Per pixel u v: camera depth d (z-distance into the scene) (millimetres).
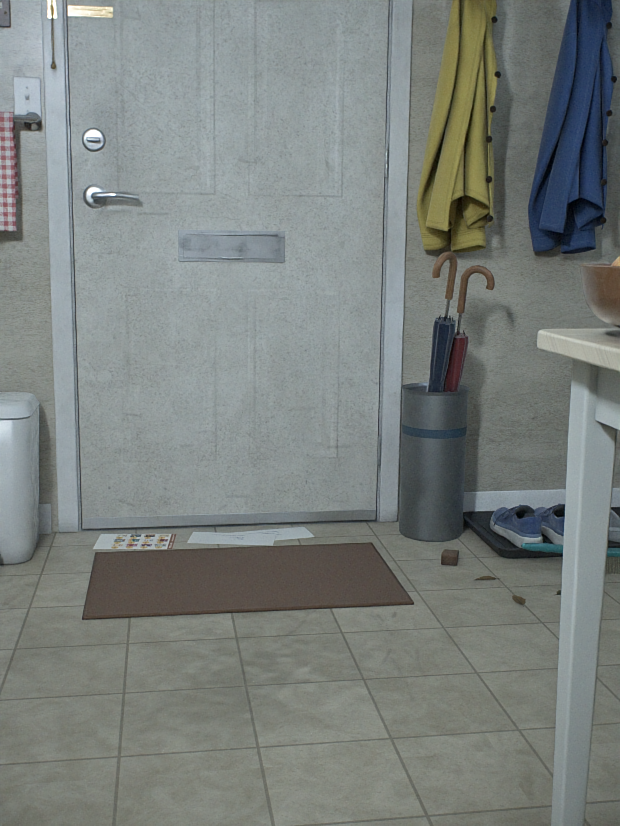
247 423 2828
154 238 2697
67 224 2643
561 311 2916
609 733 1683
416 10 2699
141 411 2772
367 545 2689
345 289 2804
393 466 2905
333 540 2750
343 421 2871
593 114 2650
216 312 2759
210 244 2717
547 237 2800
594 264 1078
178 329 2748
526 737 1666
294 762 1577
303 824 1410
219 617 2179
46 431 2743
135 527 2835
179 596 2286
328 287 2795
